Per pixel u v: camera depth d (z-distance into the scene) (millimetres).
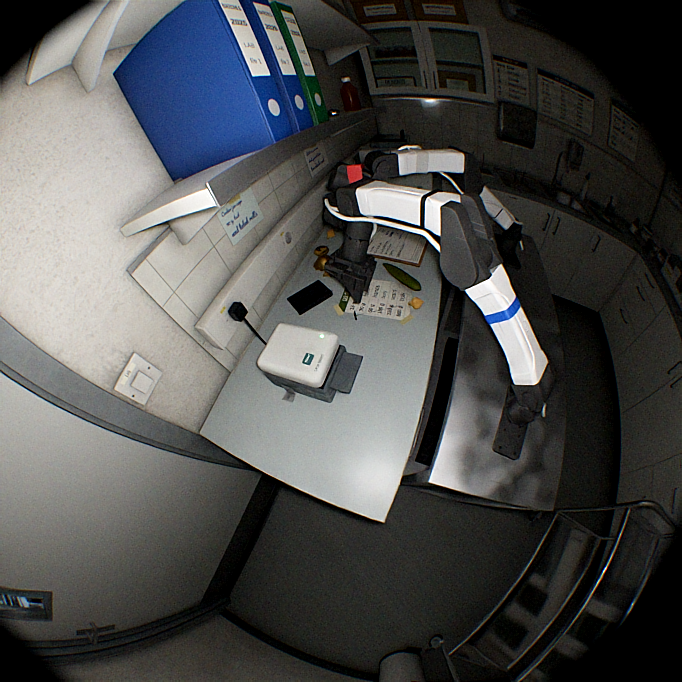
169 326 454
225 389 642
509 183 936
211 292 528
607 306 866
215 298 536
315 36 309
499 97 591
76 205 202
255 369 651
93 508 335
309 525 1116
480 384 433
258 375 638
